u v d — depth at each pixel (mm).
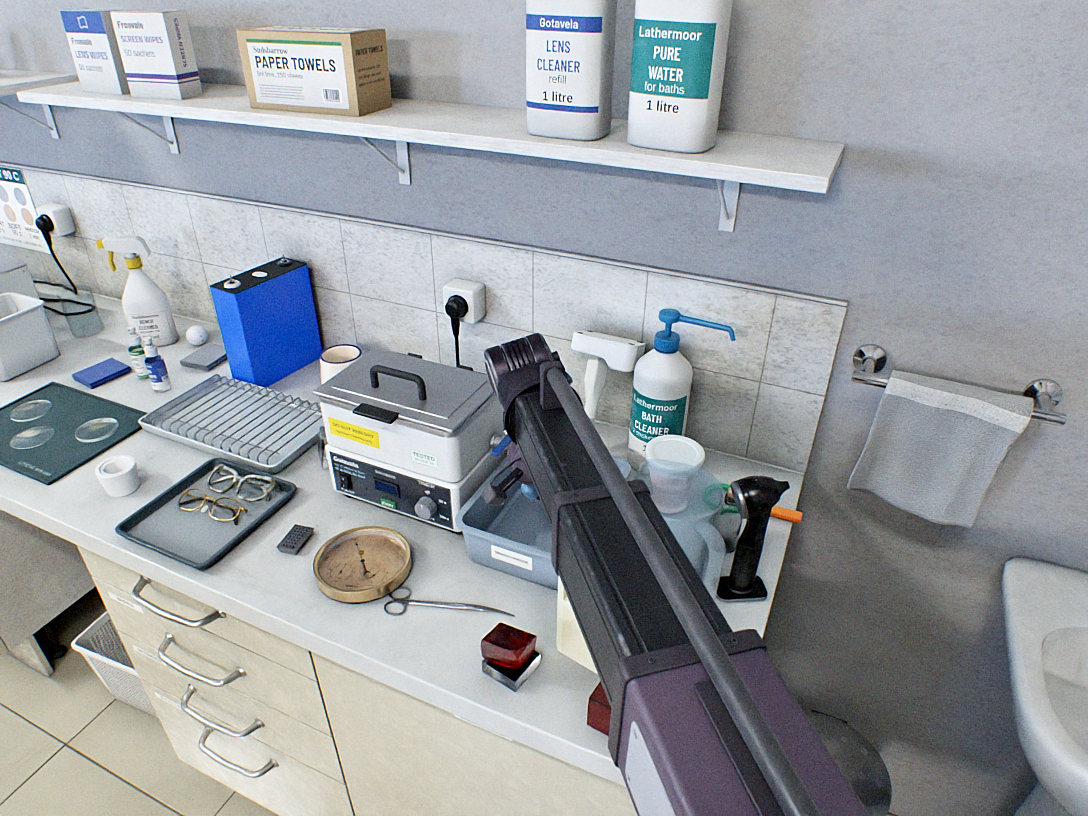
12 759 1656
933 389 961
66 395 1361
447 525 1040
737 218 1040
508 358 795
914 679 1316
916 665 1298
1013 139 851
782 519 1093
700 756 381
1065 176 847
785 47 906
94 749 1686
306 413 1318
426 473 1005
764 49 917
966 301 964
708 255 1086
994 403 934
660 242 1108
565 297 1214
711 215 1054
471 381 1042
